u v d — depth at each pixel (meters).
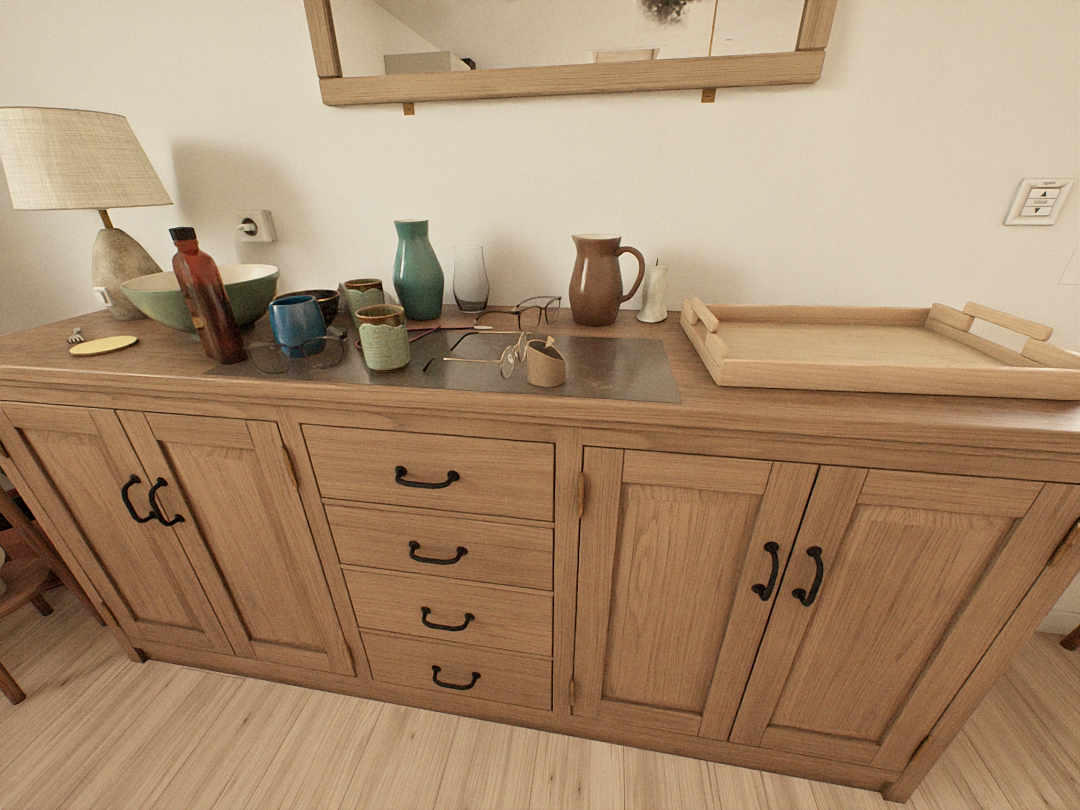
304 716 1.037
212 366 0.717
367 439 0.694
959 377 0.570
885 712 0.775
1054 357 0.592
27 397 0.782
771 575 0.638
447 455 0.681
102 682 1.115
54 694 1.090
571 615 0.795
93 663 1.160
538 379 0.622
